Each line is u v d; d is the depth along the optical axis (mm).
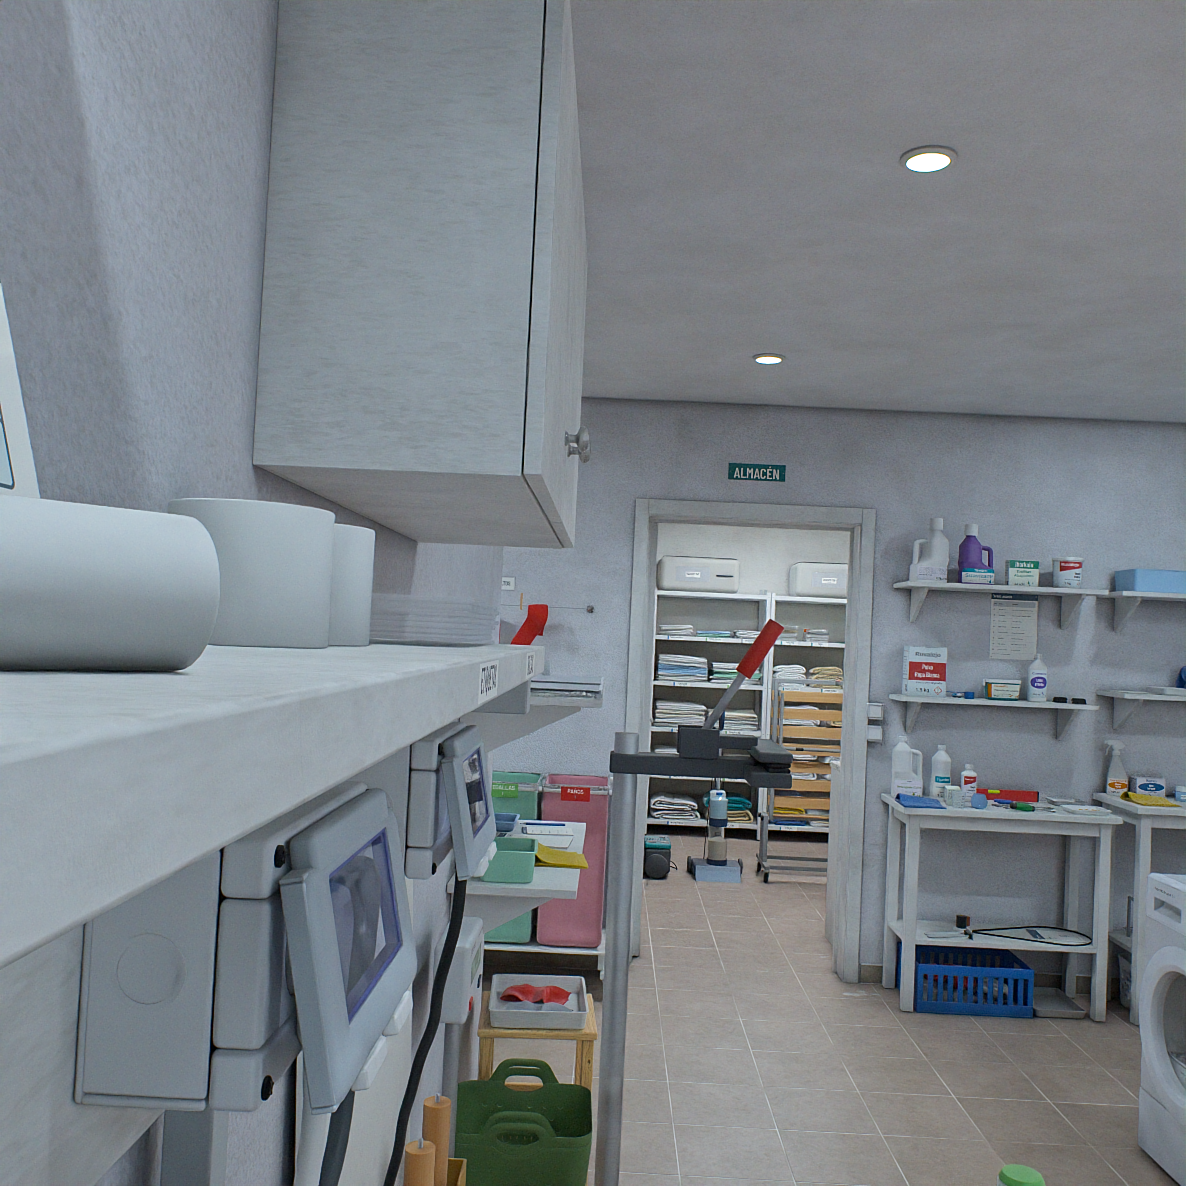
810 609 8753
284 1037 350
